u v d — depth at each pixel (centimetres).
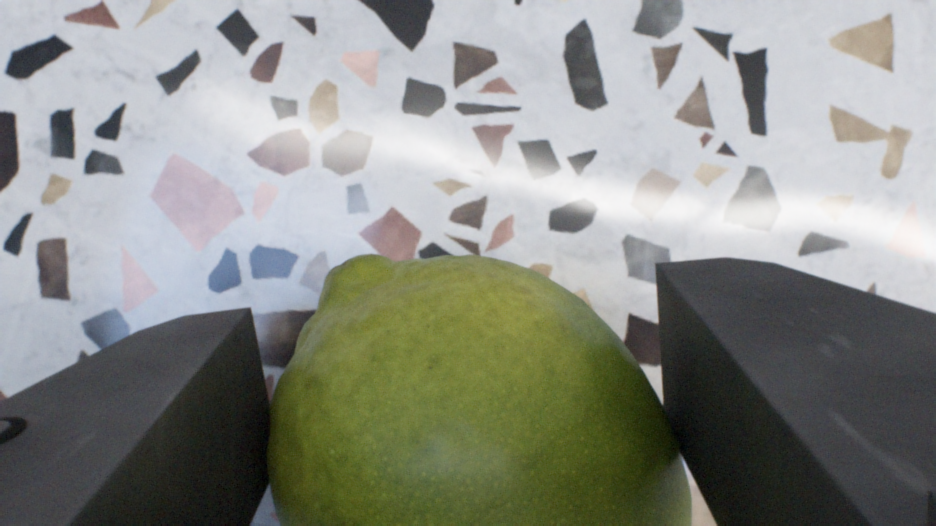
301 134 15.1
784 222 14.9
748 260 11.2
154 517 8.1
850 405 6.9
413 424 9.5
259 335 15.0
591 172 15.0
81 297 15.1
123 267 15.1
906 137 14.9
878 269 14.8
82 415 8.7
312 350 10.9
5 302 15.1
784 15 15.0
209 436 9.7
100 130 15.2
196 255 15.1
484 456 9.3
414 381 9.7
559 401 9.8
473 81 15.1
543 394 9.8
